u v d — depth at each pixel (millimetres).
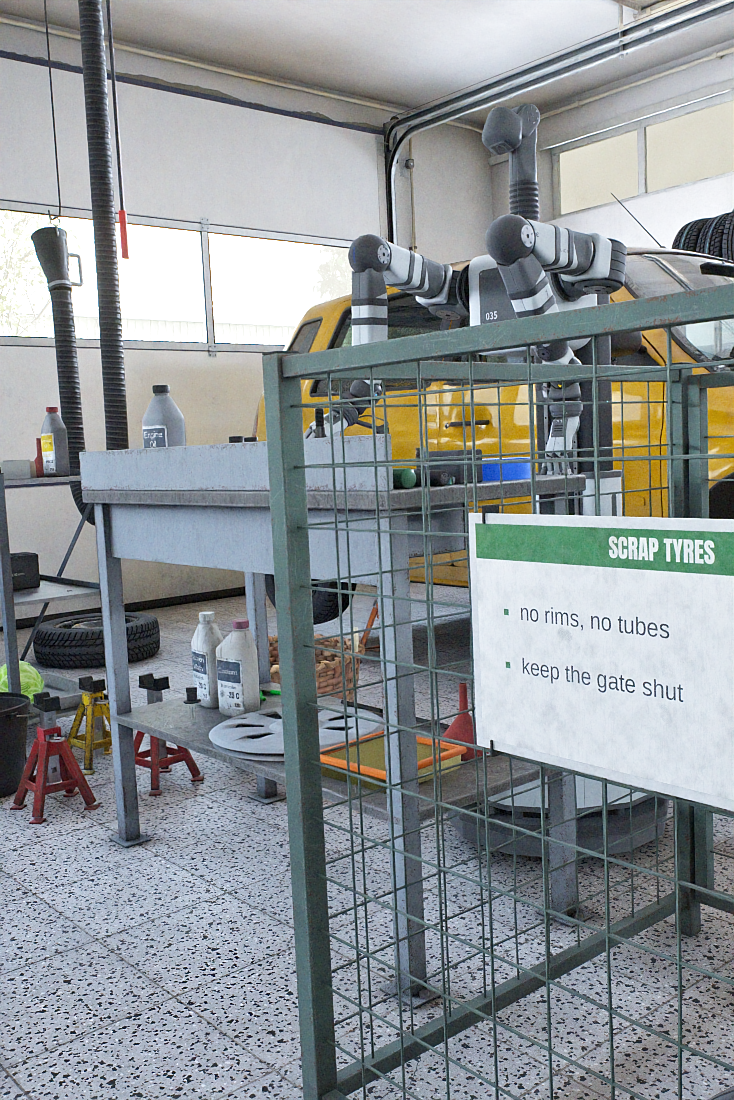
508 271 1972
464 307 2409
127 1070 1601
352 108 7313
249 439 2160
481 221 8189
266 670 2783
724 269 3919
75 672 4629
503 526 1019
